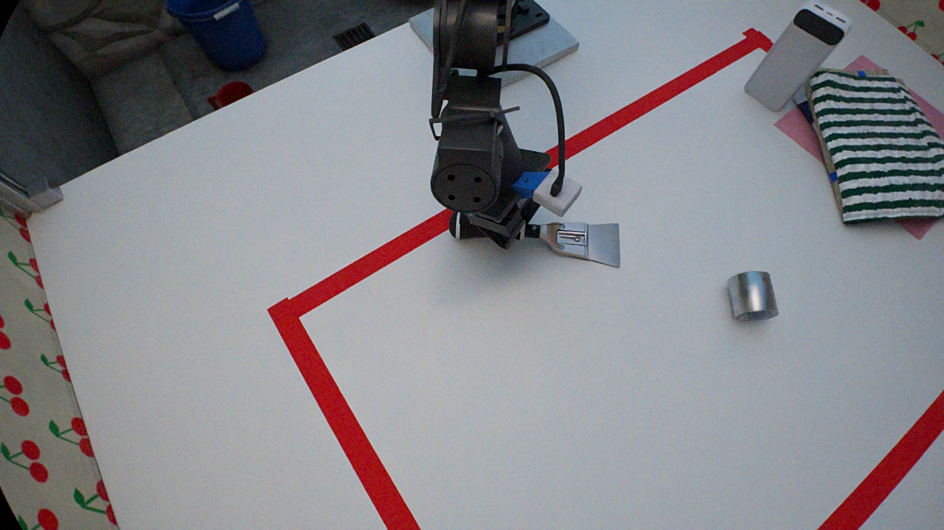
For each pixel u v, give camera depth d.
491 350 0.527
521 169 0.462
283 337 0.529
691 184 0.626
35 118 1.076
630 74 0.709
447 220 0.596
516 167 0.454
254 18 1.578
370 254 0.574
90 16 1.501
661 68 0.715
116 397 0.497
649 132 0.662
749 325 0.544
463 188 0.372
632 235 0.592
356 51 0.720
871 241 0.594
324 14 1.789
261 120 0.660
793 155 0.650
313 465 0.473
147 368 0.511
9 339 0.448
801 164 0.643
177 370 0.511
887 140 0.603
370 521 0.453
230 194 0.608
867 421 0.499
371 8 1.807
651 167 0.636
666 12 0.770
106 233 0.581
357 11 1.799
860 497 0.467
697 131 0.664
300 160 0.632
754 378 0.518
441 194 0.379
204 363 0.515
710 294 0.560
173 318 0.536
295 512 0.455
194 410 0.493
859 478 0.475
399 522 0.453
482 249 0.580
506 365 0.520
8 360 0.431
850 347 0.534
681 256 0.580
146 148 0.637
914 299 0.561
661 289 0.561
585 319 0.544
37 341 0.488
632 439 0.489
